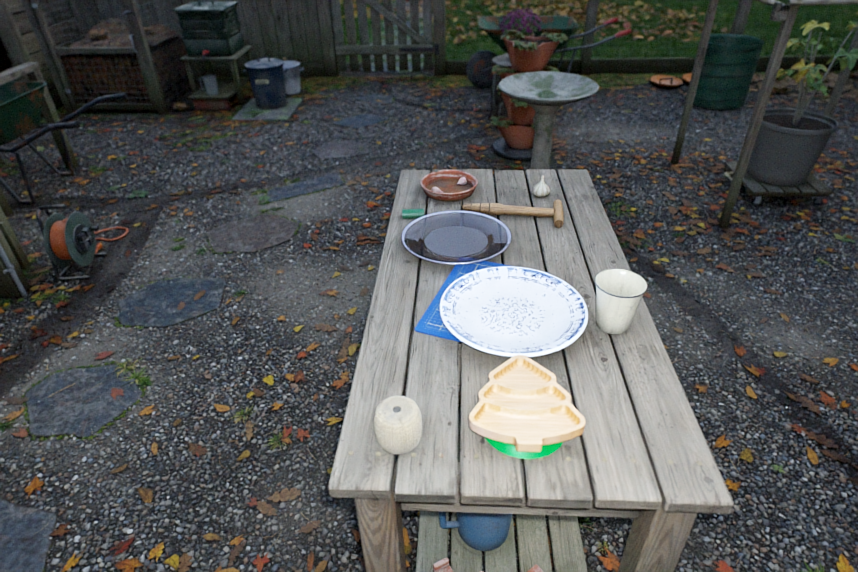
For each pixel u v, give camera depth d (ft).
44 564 5.314
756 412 6.671
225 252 9.871
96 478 6.104
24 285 8.976
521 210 5.036
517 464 2.896
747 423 6.533
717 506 2.707
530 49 11.496
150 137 14.698
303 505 5.777
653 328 3.765
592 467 2.873
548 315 3.814
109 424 6.698
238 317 8.327
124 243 10.192
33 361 7.649
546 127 9.653
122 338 7.997
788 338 7.737
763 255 9.482
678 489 2.761
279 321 8.264
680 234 10.058
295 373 7.375
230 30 16.133
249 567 5.252
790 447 6.268
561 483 2.800
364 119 15.503
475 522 4.218
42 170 13.013
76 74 15.905
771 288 8.683
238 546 5.399
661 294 8.594
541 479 2.820
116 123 15.583
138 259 9.760
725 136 13.965
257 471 6.136
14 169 13.056
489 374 3.199
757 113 9.026
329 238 10.225
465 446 2.996
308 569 5.206
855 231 10.059
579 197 5.380
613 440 3.011
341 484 2.819
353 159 13.280
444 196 5.308
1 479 6.124
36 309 8.642
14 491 5.990
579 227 4.905
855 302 8.358
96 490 5.975
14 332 8.174
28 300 8.837
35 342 7.981
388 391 3.337
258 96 16.192
